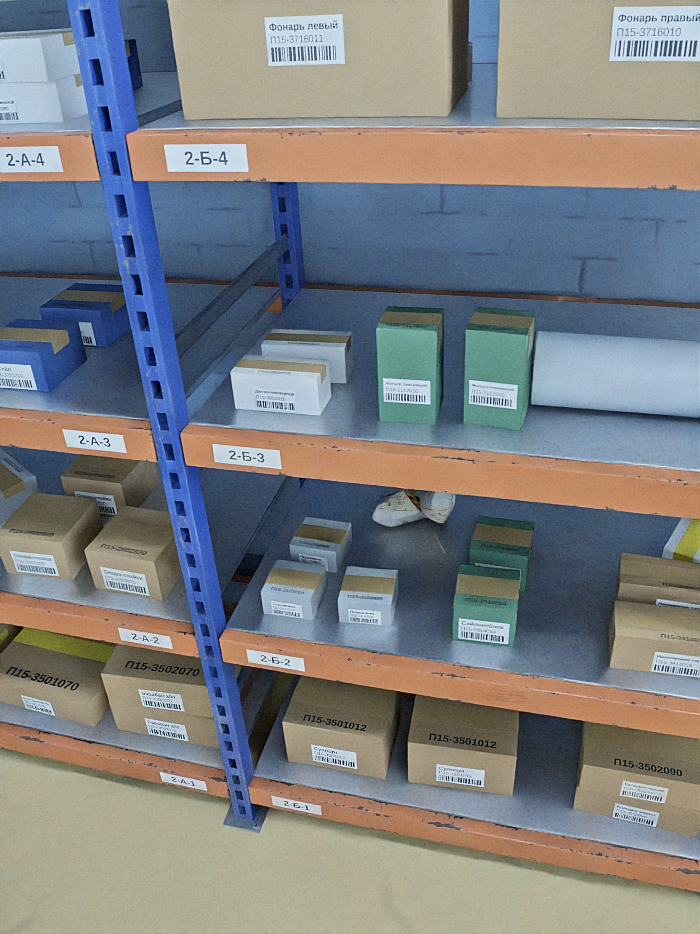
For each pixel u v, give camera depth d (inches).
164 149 36.19
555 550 59.14
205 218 65.14
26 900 59.43
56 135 37.20
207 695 61.75
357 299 60.21
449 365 50.10
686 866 54.38
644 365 41.56
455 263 61.86
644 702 47.02
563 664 49.82
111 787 67.63
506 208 58.66
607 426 43.00
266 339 48.97
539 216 58.36
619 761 55.46
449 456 41.36
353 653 51.60
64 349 50.87
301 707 62.03
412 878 59.67
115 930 57.30
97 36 34.15
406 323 42.03
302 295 61.48
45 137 37.32
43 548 57.78
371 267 63.78
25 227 69.86
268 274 66.39
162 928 57.30
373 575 54.84
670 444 41.19
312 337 48.87
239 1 34.85
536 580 56.49
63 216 68.33
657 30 31.16
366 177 34.58
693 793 54.08
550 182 32.75
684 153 30.87
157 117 42.29
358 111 36.20
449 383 48.06
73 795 67.10
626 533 60.36
